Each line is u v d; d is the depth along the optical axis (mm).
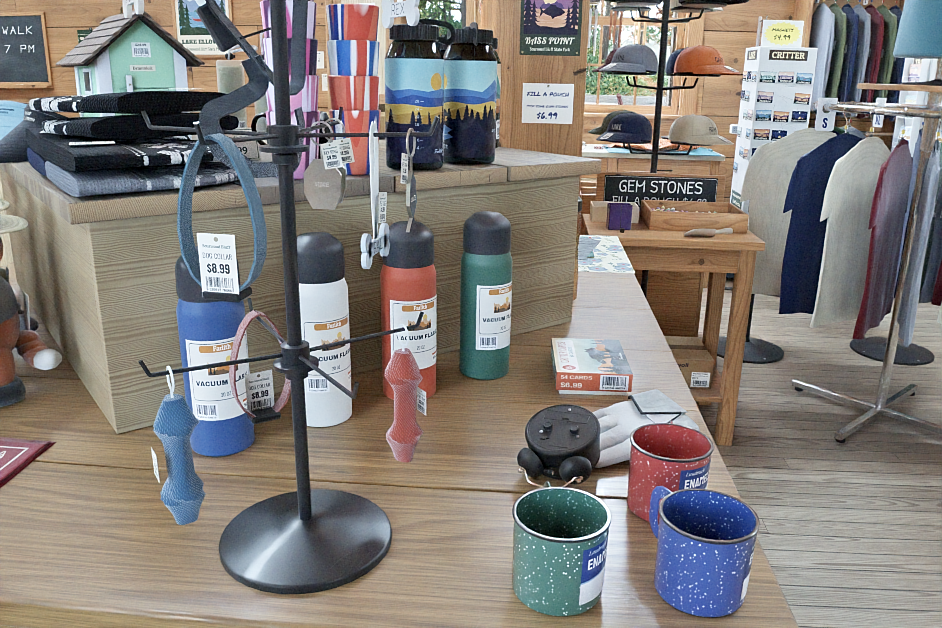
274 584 672
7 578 679
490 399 1089
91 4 5286
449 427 1001
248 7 5206
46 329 1348
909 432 2927
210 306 858
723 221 2698
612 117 3180
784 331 4104
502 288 1121
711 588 637
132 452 917
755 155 3033
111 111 931
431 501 826
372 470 889
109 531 757
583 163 1318
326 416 988
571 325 1418
